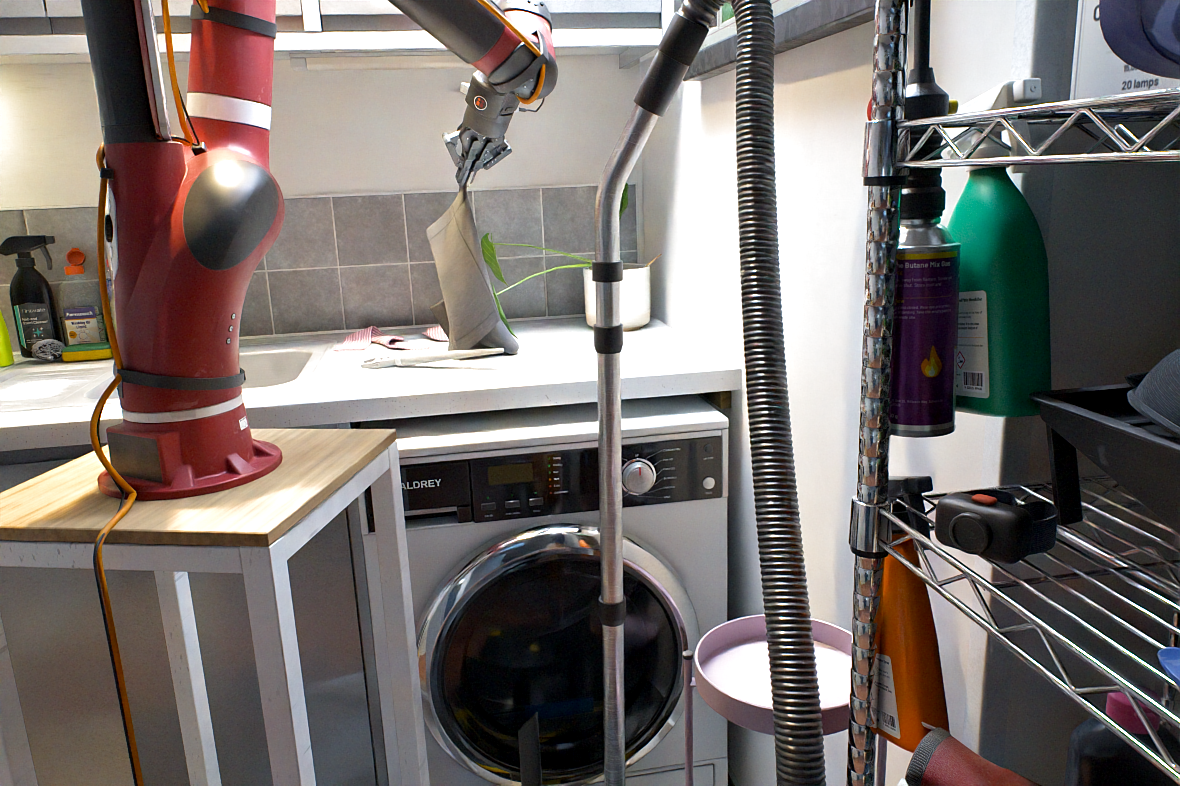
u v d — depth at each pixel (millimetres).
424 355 1557
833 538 1175
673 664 1485
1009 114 539
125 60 950
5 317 1843
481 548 1402
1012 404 701
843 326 1097
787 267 1253
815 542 1234
